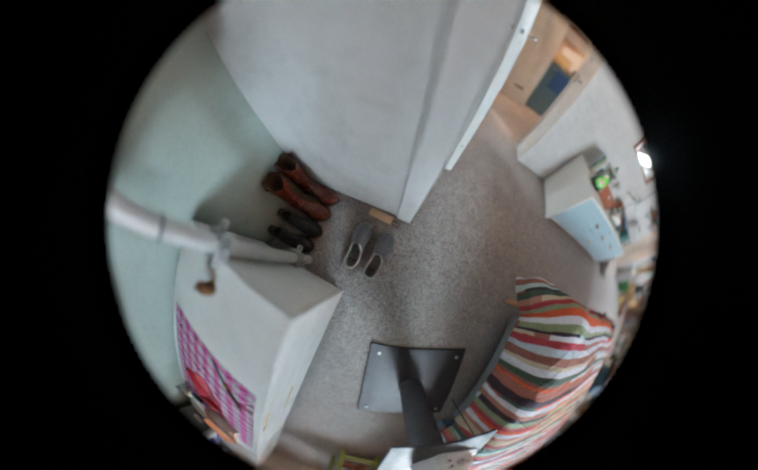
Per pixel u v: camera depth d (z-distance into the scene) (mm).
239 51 150
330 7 89
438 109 231
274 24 104
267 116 432
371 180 625
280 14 84
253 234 695
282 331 238
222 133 338
